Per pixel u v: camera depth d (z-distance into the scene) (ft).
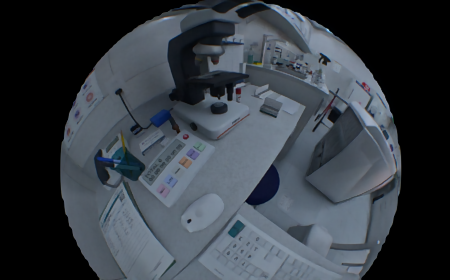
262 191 1.617
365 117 0.888
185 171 0.760
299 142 4.375
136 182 0.783
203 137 1.036
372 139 0.793
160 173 0.709
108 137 0.791
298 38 1.423
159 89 1.096
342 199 2.351
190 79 0.652
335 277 0.261
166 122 1.218
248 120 1.180
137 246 0.468
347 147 1.498
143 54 0.491
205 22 0.203
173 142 0.827
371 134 0.786
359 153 1.266
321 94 1.185
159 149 0.974
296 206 2.964
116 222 0.524
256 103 1.421
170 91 1.222
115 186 0.717
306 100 1.502
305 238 1.599
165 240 0.568
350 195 1.990
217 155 0.920
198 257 0.529
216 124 0.892
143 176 0.665
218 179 0.807
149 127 1.197
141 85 0.831
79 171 0.418
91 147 0.593
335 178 2.247
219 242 0.543
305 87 1.318
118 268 0.307
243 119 1.099
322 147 3.210
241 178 0.811
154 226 0.610
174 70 0.735
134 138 1.106
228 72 0.711
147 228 0.551
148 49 0.478
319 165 2.766
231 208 0.699
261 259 0.492
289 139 2.525
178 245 0.560
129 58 0.377
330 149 2.415
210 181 0.799
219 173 0.833
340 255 1.742
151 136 1.044
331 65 3.297
